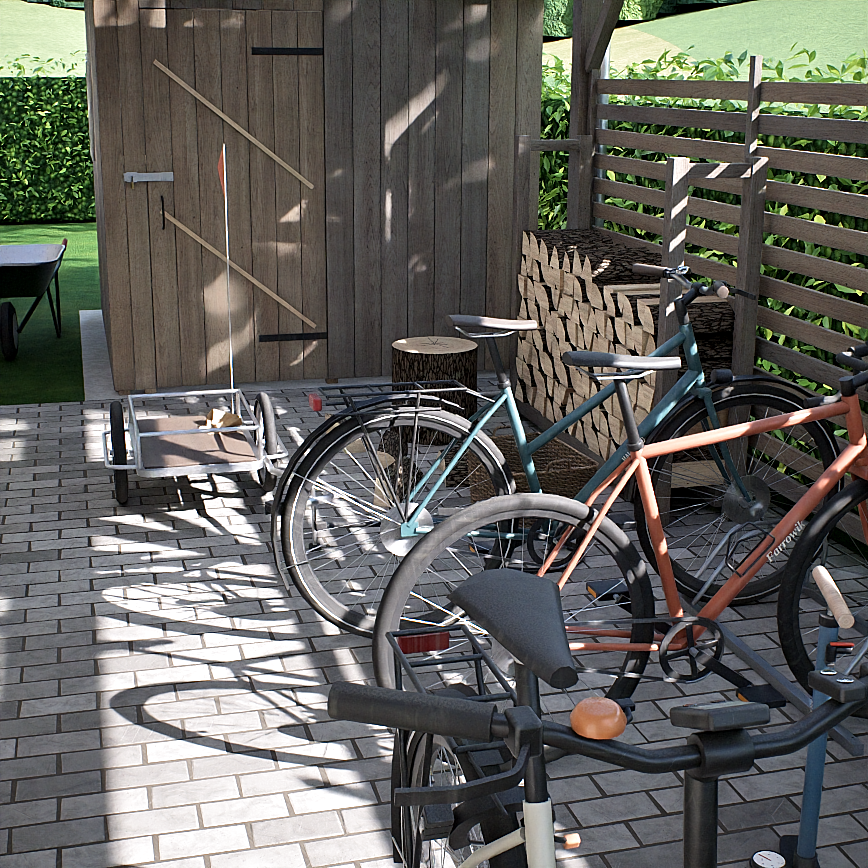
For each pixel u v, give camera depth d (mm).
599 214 6176
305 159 6673
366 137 6727
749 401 3983
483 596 1710
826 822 2927
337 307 6921
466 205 6963
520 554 4564
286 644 3831
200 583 4286
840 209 4226
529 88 6888
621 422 5144
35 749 3219
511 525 3858
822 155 4306
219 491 5224
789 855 2772
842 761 3194
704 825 1196
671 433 3935
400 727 1158
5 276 7483
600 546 4648
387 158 6784
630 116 5760
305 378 6976
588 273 5322
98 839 2842
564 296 5605
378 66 6648
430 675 3639
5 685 3556
